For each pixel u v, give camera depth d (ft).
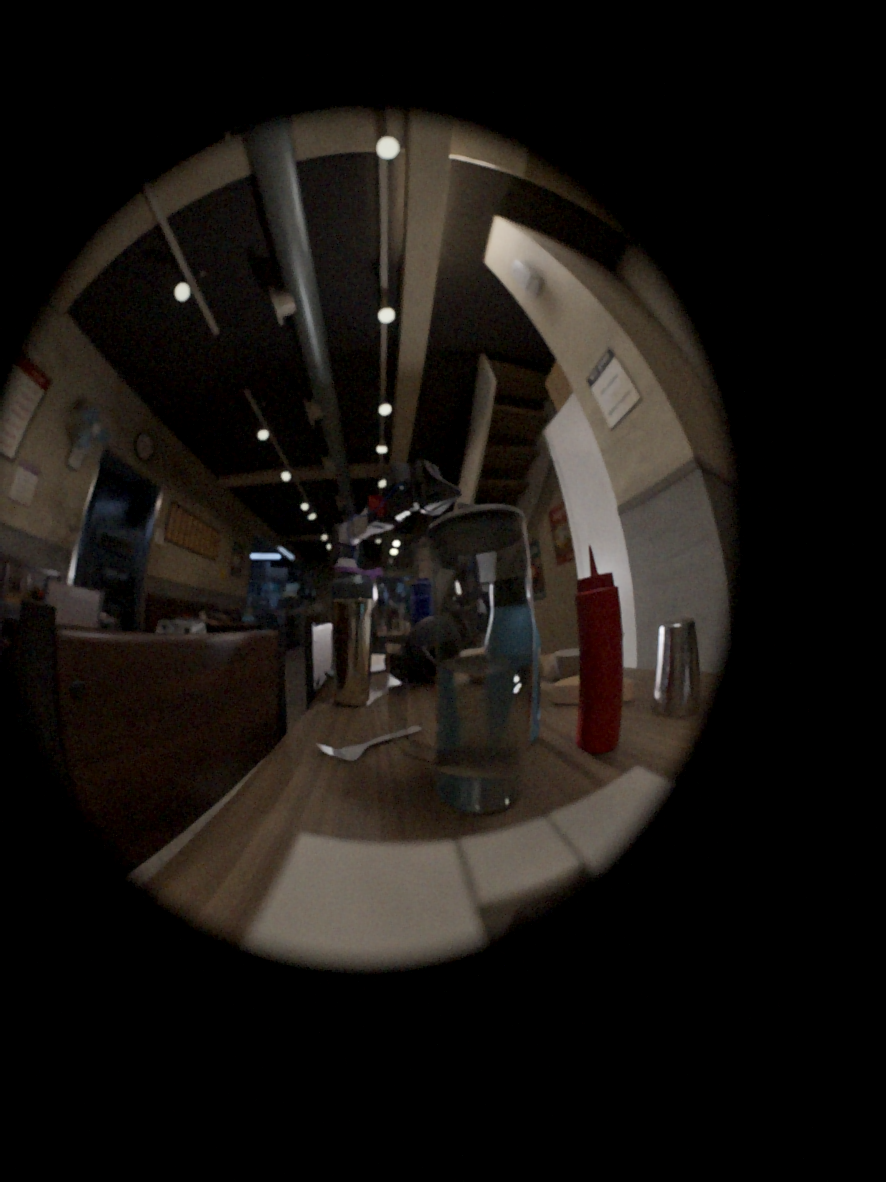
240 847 0.275
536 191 1.450
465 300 4.178
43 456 2.643
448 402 7.445
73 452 3.573
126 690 0.344
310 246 3.209
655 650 1.011
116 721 0.292
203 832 0.278
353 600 1.413
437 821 0.391
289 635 20.884
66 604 1.942
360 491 13.712
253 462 10.741
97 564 8.017
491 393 5.358
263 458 10.505
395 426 7.568
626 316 1.183
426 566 13.789
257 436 9.050
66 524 3.595
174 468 8.390
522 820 0.312
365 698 1.323
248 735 0.803
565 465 3.771
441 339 5.311
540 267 1.821
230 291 3.810
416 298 3.743
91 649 0.279
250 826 0.346
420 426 8.692
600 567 2.917
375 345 5.657
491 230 2.481
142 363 4.780
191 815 0.392
